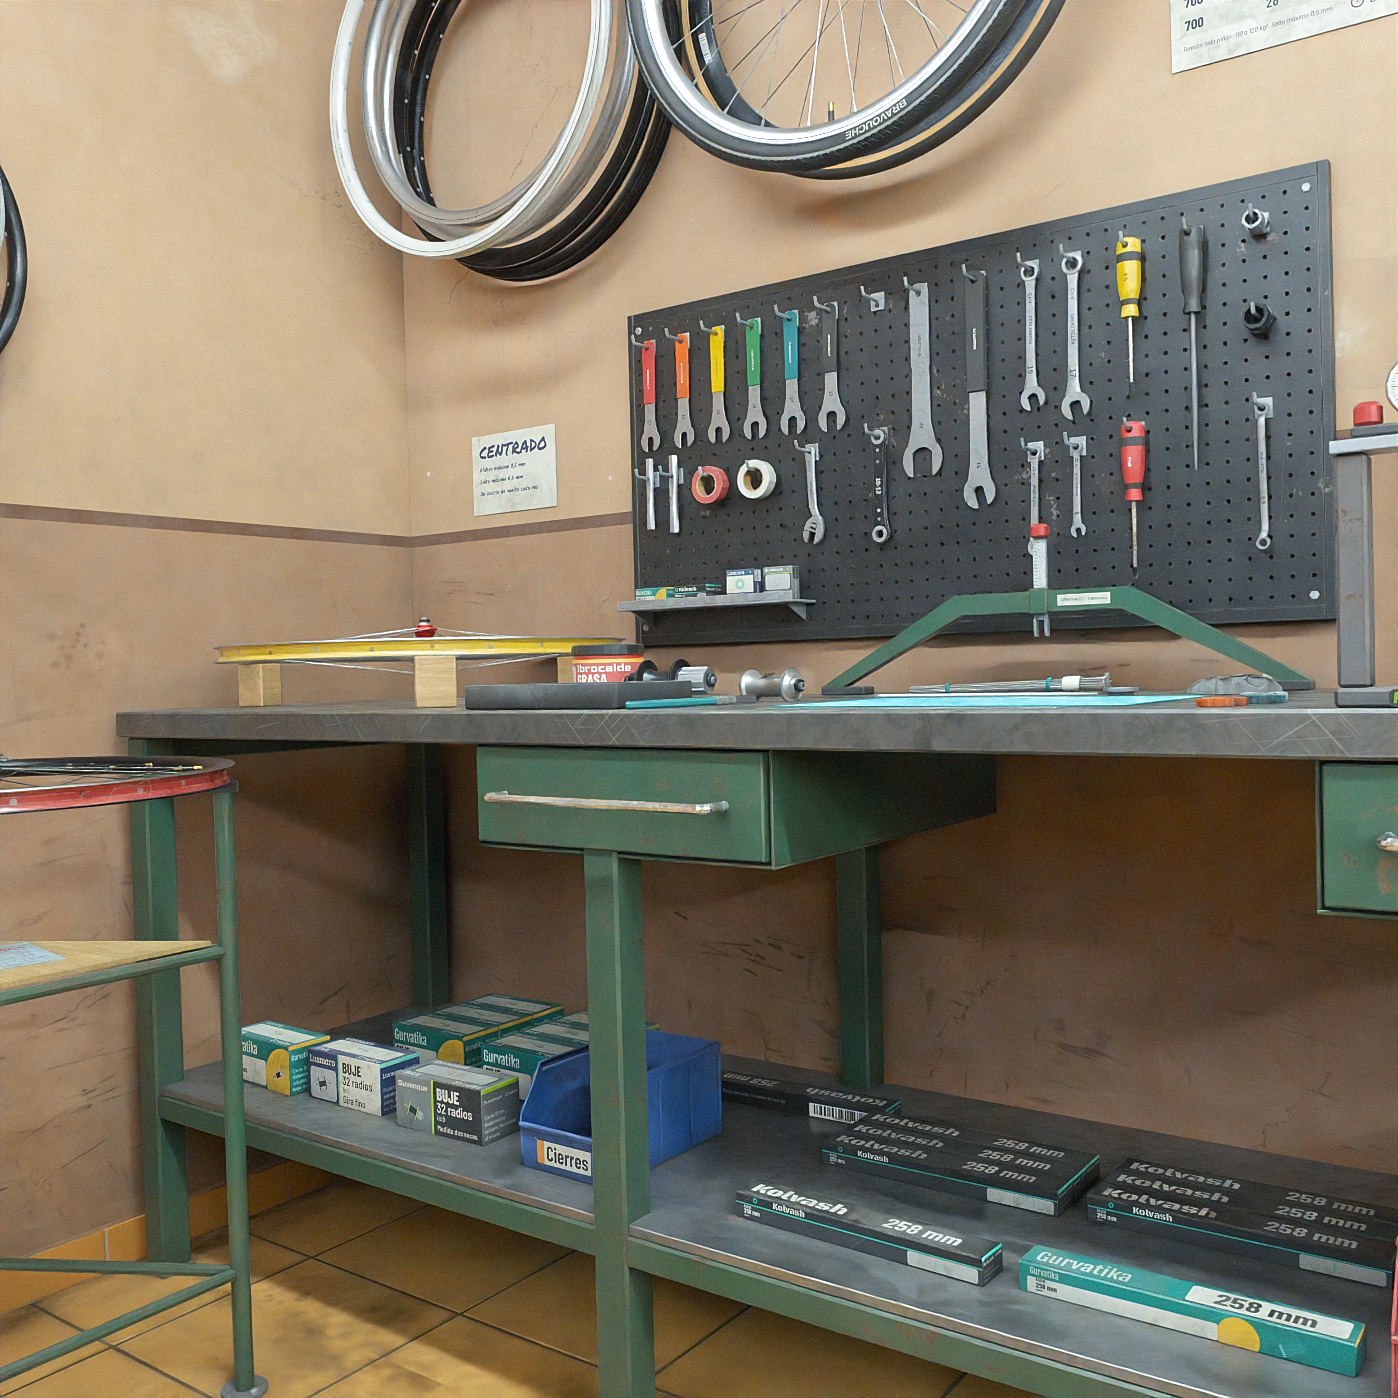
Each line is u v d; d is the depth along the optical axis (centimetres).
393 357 258.1
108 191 210.8
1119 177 177.3
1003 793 189.8
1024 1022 188.9
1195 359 168.6
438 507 256.4
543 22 236.9
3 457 197.1
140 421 215.0
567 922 239.9
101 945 169.1
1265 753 107.0
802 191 206.4
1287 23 164.2
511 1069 195.4
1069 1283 129.2
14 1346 185.5
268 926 233.8
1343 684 105.3
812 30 204.4
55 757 190.1
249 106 232.1
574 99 233.1
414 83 249.1
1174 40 172.3
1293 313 163.5
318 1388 173.0
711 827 140.7
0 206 188.6
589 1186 162.0
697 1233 147.7
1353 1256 131.7
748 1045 217.2
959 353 189.8
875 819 154.7
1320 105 162.5
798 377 205.7
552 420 238.4
